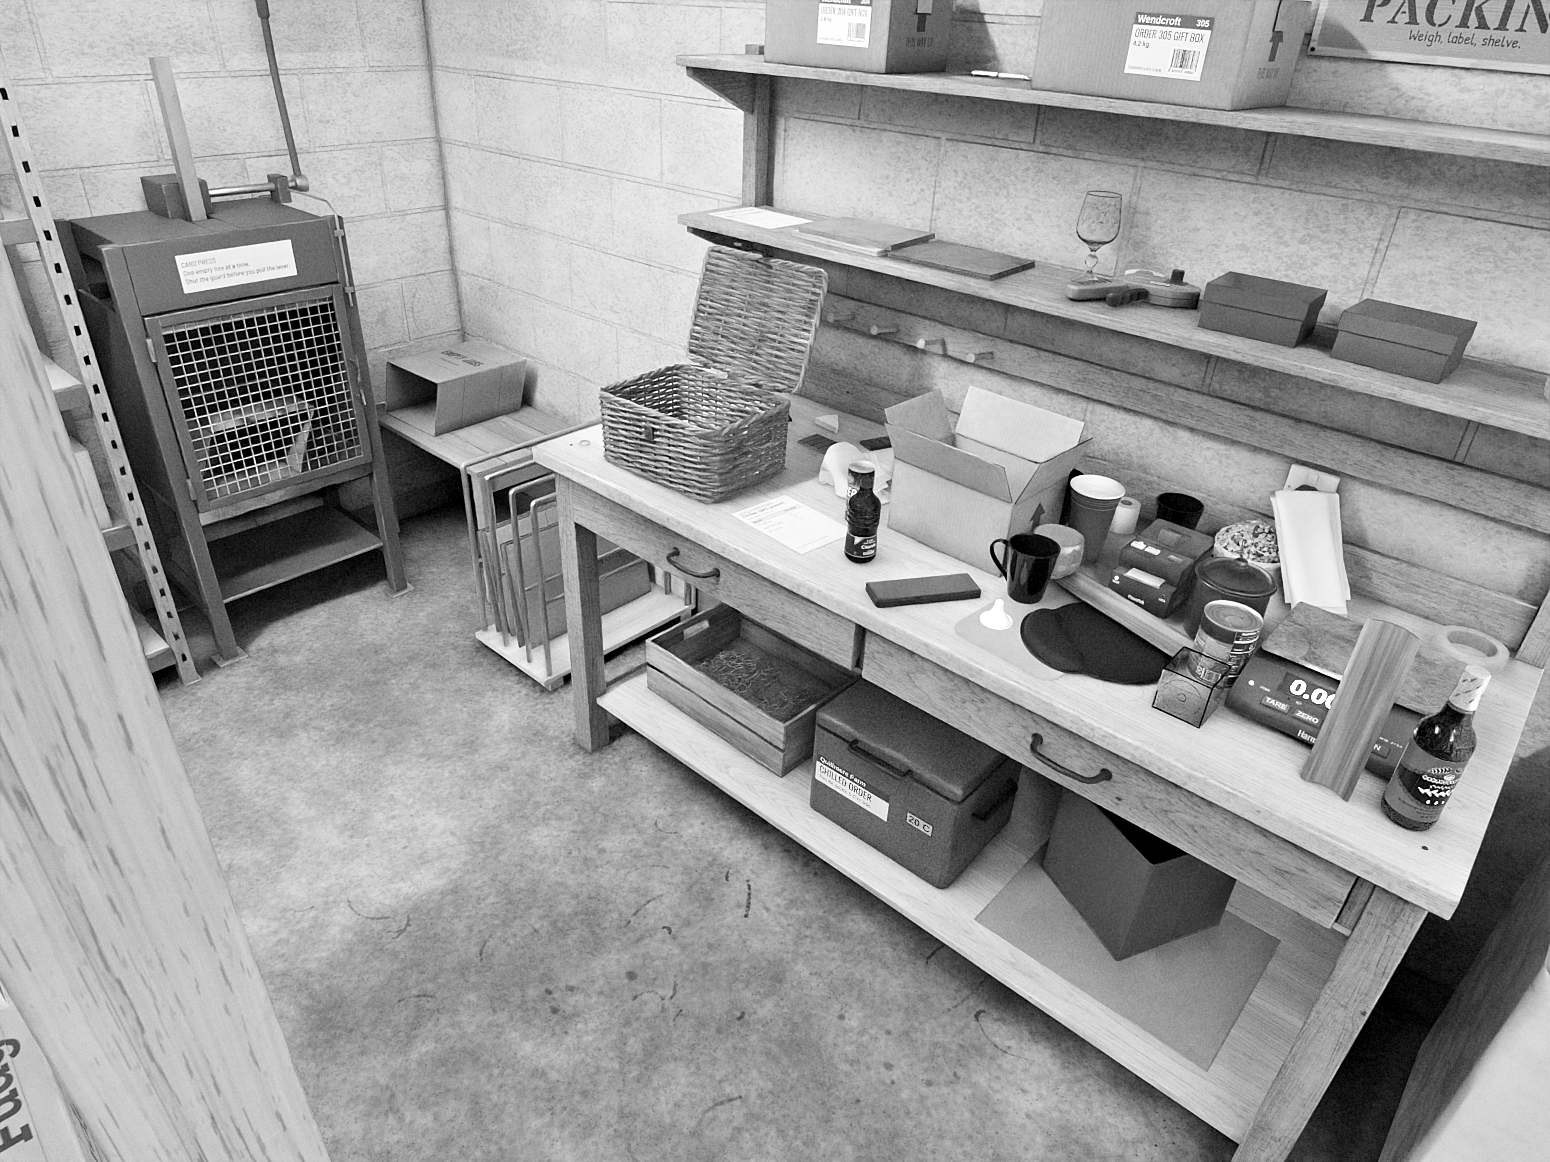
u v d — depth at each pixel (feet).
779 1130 5.967
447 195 11.363
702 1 7.888
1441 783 4.067
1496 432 5.296
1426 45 4.868
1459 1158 4.557
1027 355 6.901
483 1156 5.757
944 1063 6.390
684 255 9.065
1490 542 5.503
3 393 0.523
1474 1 4.678
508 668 9.903
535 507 8.601
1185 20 4.787
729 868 7.759
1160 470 6.696
